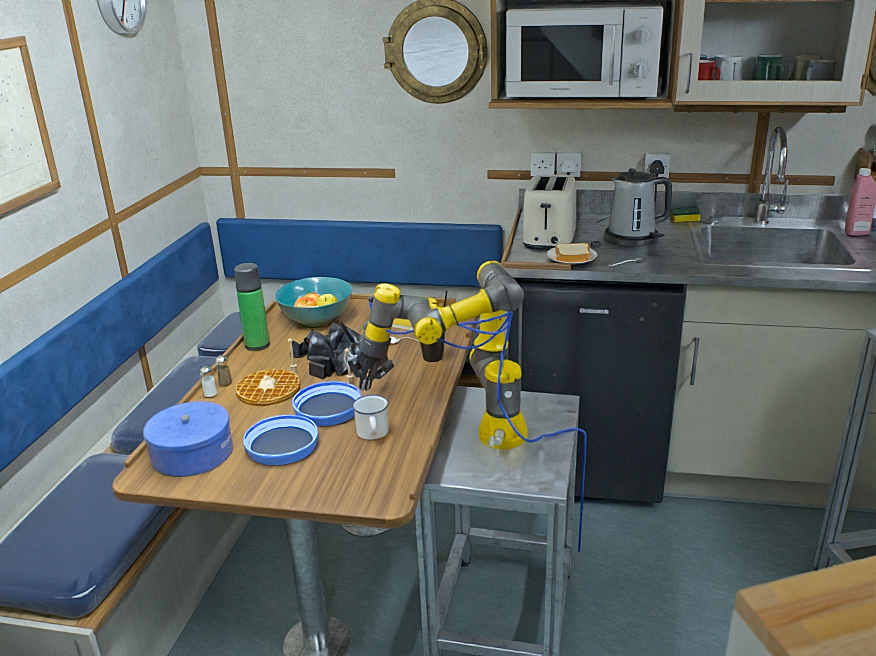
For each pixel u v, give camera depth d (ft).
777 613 3.782
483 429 6.729
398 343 7.930
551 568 6.338
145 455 6.288
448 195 10.012
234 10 9.495
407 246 10.224
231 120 10.107
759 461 8.739
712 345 8.248
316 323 8.182
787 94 7.696
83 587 6.217
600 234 9.010
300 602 7.221
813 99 7.671
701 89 7.825
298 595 7.195
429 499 6.313
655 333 8.168
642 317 8.118
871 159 8.523
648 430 8.680
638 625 7.631
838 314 7.853
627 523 8.989
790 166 9.088
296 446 6.305
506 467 6.406
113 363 8.487
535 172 9.541
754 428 8.574
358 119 9.800
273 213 10.573
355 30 9.337
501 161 9.696
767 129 8.948
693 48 7.676
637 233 8.574
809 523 8.861
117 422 8.866
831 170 9.021
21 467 7.368
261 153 10.233
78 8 7.841
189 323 10.426
